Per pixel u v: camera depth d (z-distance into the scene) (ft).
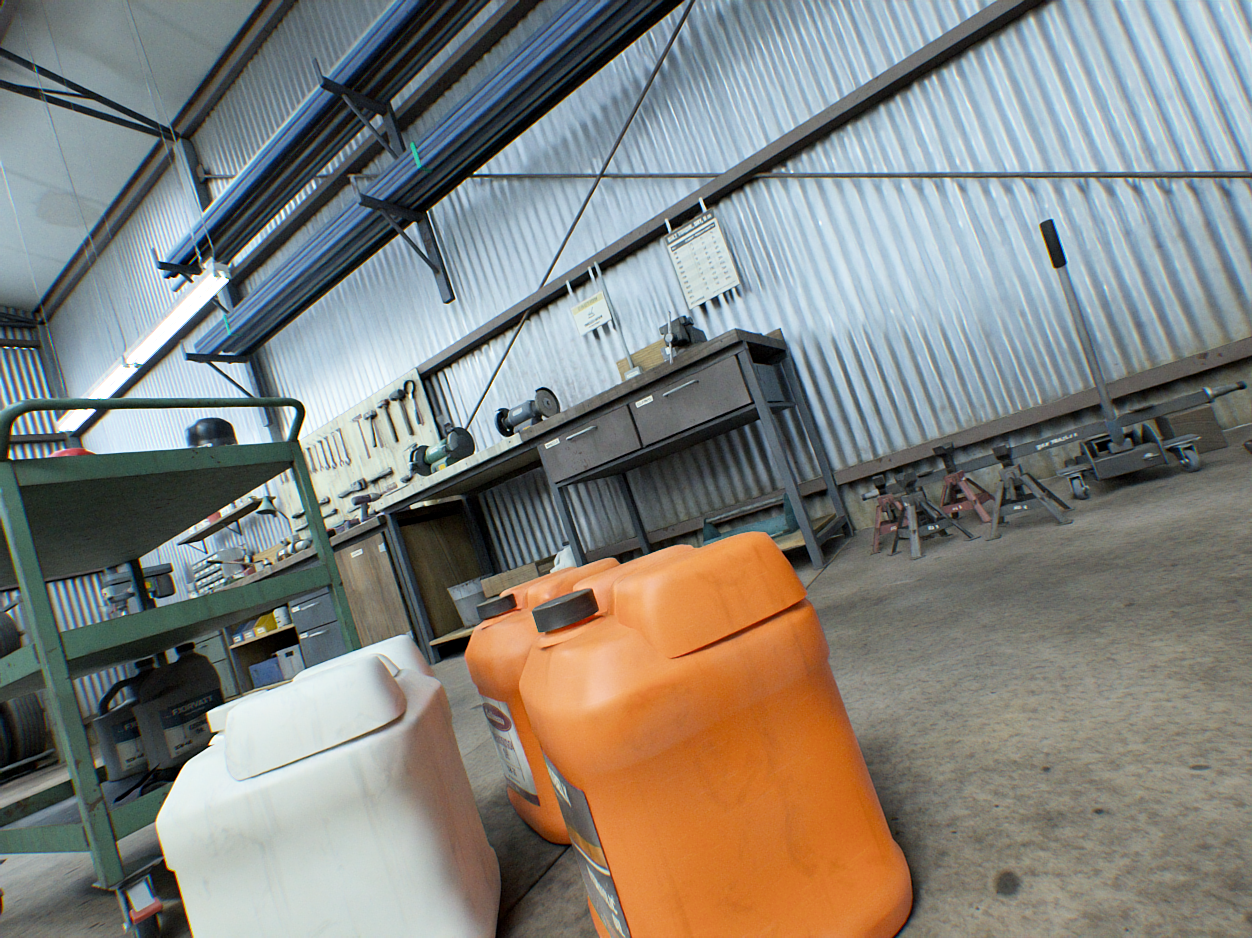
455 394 14.143
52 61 15.978
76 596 22.867
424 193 12.877
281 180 14.713
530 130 12.403
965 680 3.307
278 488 17.339
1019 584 4.576
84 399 3.723
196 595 17.243
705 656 1.737
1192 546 4.129
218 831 2.039
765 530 9.154
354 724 2.156
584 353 12.342
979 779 2.410
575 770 1.688
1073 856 1.874
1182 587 3.535
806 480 10.392
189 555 20.915
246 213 15.454
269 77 16.179
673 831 1.625
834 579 6.960
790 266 10.161
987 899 1.824
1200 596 3.340
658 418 8.724
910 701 3.284
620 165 11.459
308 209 15.578
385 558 11.937
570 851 2.945
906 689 3.448
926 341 9.318
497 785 4.155
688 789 1.655
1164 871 1.712
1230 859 1.678
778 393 9.450
